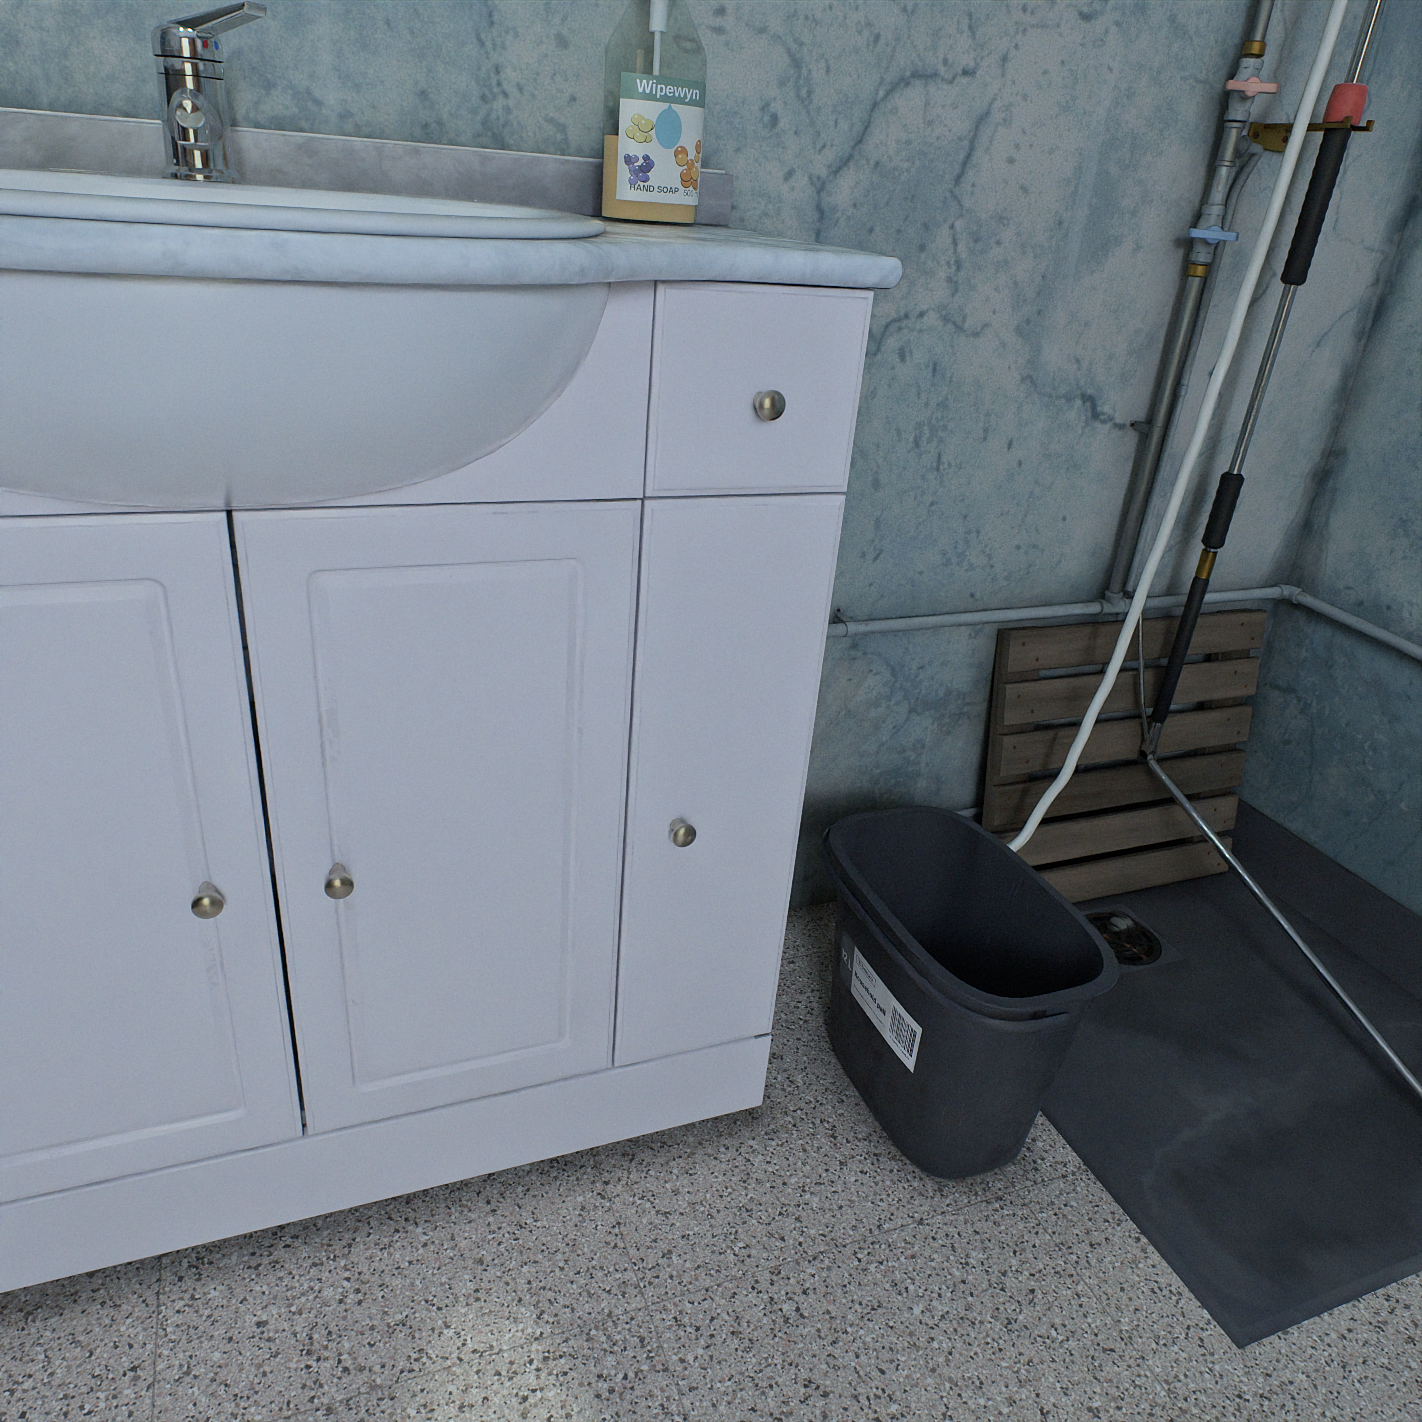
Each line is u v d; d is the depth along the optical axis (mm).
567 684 826
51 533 649
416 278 541
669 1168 1085
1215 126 1194
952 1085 1025
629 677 845
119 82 826
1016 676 1413
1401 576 1406
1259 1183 1118
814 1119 1158
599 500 769
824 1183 1084
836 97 1030
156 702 717
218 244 492
